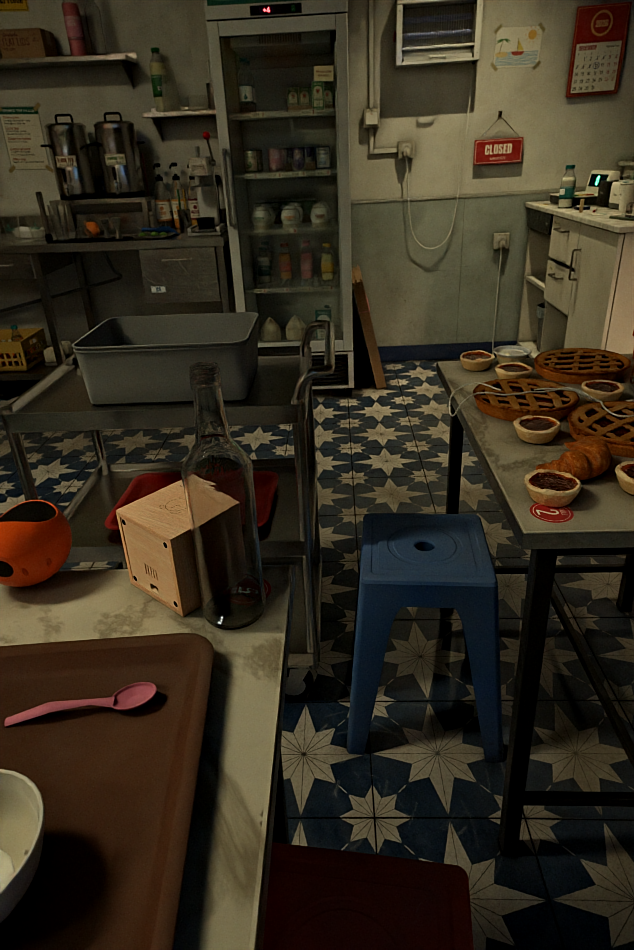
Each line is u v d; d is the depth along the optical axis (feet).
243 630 2.364
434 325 13.053
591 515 2.974
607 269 8.547
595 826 4.177
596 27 10.782
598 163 11.704
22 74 11.349
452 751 4.714
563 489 3.033
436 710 5.056
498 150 11.560
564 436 3.776
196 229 10.704
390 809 4.331
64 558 2.647
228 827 1.682
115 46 11.121
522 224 12.170
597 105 11.313
